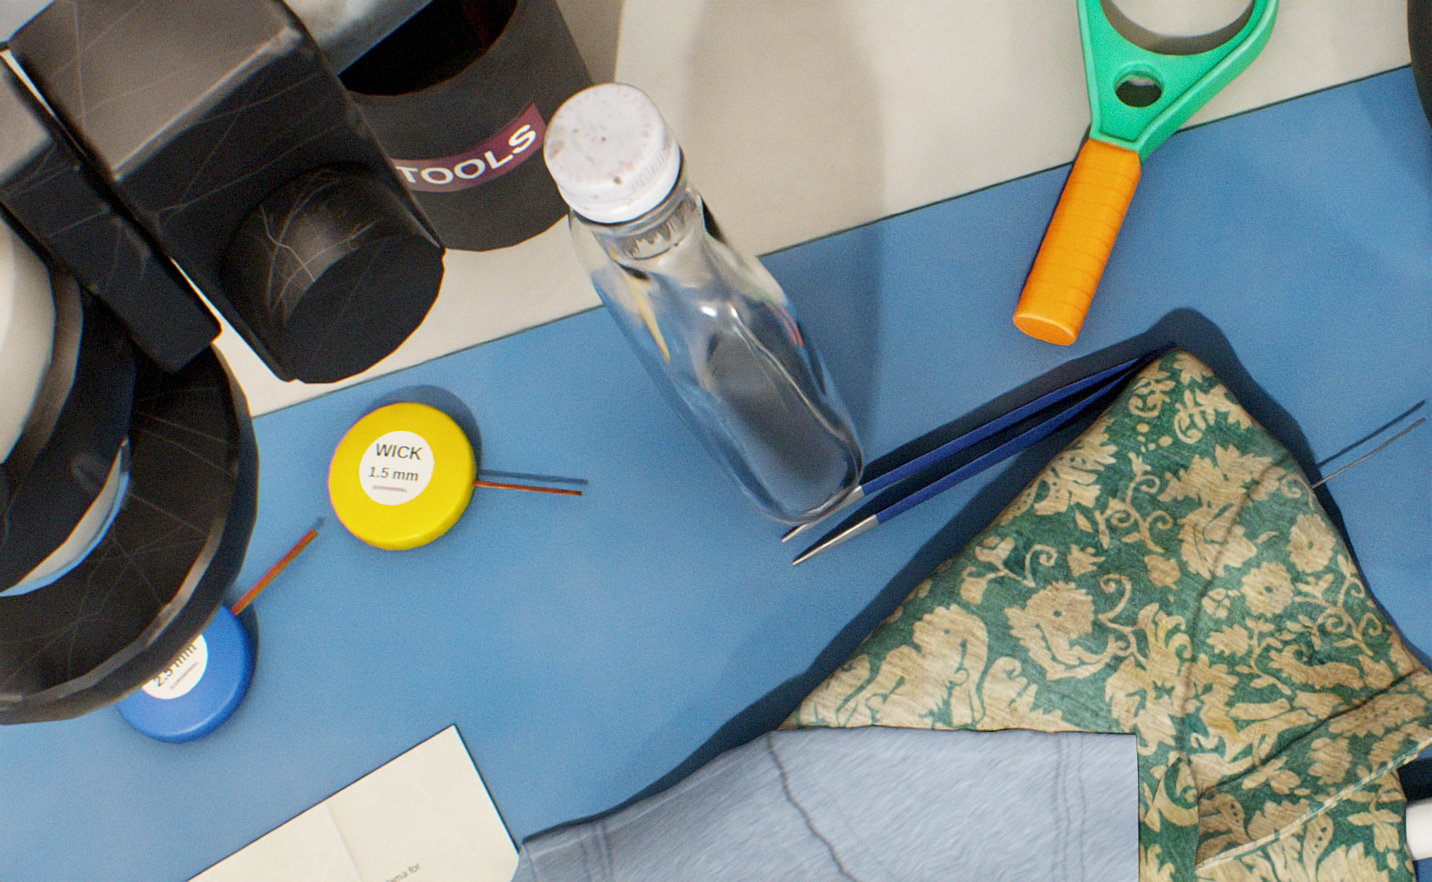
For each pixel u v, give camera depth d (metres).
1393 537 0.643
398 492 0.641
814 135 0.690
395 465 0.644
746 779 0.602
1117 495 0.624
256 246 0.419
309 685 0.634
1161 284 0.669
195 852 0.619
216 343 0.672
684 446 0.656
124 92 0.393
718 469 0.653
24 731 0.631
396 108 0.601
